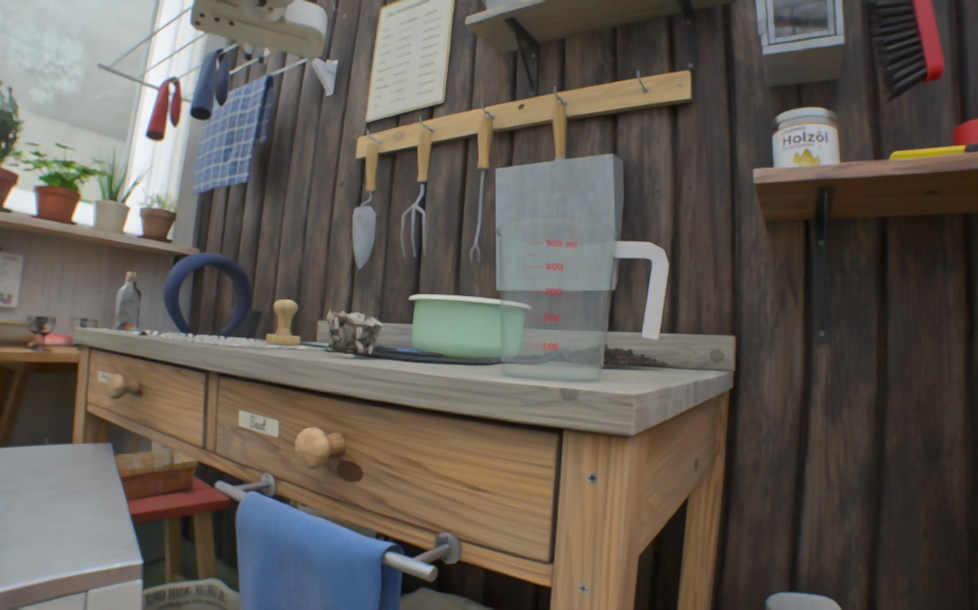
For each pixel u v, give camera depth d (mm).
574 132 976
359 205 1277
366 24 1335
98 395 733
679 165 871
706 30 856
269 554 384
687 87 847
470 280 1065
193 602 880
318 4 1478
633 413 293
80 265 1387
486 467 354
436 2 1196
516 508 339
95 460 611
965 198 579
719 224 821
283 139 1471
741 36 824
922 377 646
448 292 1095
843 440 691
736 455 774
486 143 1014
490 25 973
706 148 841
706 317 818
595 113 942
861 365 690
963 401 623
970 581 610
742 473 763
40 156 1288
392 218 1201
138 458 1077
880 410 686
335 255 1286
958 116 664
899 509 644
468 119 1087
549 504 327
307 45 736
